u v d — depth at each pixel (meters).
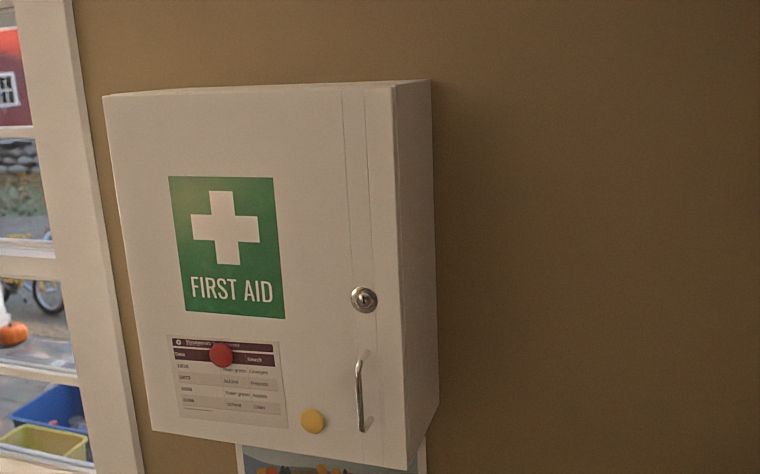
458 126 0.759
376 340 0.690
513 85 0.728
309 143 0.656
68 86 0.898
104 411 1.035
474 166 0.765
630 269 0.739
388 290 0.670
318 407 0.735
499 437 0.845
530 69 0.719
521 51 0.717
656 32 0.671
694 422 0.760
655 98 0.687
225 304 0.739
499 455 0.852
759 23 0.639
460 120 0.757
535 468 0.840
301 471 0.954
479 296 0.805
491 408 0.838
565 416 0.809
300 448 0.758
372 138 0.634
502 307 0.799
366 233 0.662
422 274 0.751
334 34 0.779
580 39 0.695
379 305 0.678
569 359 0.789
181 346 0.774
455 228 0.792
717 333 0.727
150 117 0.708
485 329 0.813
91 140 0.927
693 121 0.681
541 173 0.743
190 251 0.736
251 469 0.984
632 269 0.739
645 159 0.705
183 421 0.804
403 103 0.654
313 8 0.779
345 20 0.770
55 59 0.894
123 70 0.884
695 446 0.767
